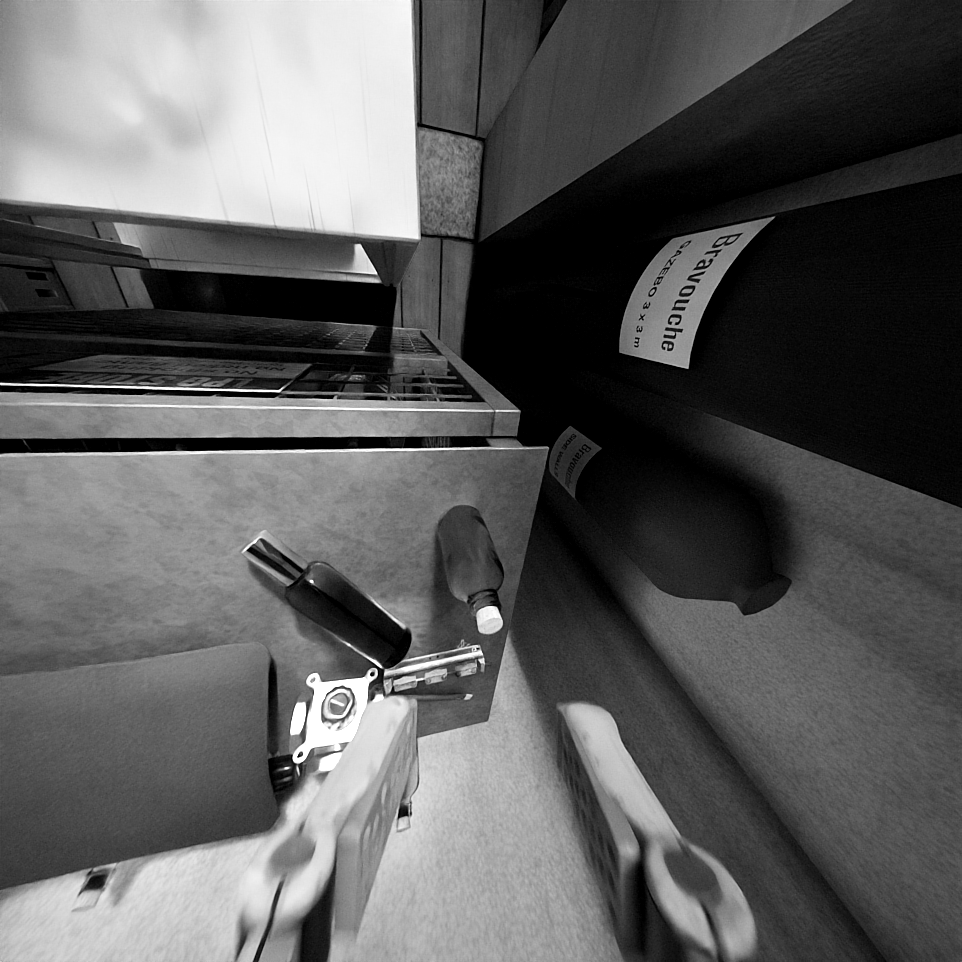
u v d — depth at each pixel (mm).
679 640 561
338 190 174
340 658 319
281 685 320
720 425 475
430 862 359
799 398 228
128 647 251
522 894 344
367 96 159
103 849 251
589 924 331
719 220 463
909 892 307
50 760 229
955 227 164
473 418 262
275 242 711
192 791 261
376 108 161
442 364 481
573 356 545
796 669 393
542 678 554
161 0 132
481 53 740
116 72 138
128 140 148
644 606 641
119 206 158
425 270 926
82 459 177
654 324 328
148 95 143
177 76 142
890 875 320
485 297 947
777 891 361
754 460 431
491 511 266
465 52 730
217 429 221
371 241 201
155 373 299
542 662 579
